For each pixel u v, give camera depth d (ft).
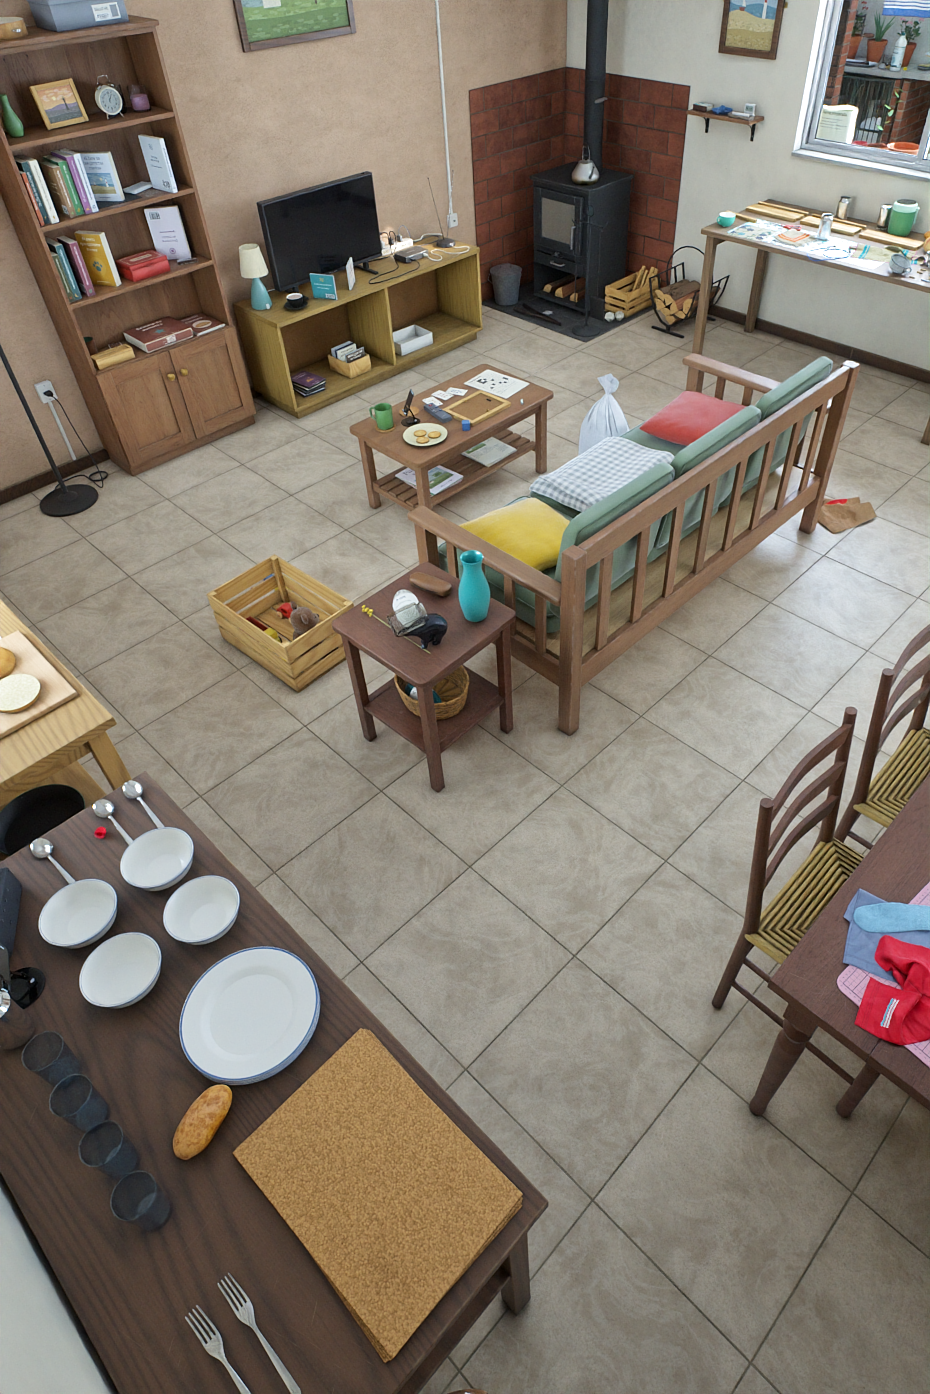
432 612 9.031
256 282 14.709
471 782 9.739
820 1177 6.821
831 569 12.365
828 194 15.841
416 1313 4.067
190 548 13.087
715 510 11.416
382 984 8.055
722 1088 7.318
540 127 18.455
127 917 5.661
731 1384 5.928
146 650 11.455
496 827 9.292
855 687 10.670
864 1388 5.897
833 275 16.559
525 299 19.709
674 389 16.430
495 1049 7.596
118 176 12.937
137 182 13.167
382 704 9.796
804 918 6.797
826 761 9.840
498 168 18.163
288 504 13.892
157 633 11.705
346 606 10.780
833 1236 6.535
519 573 9.195
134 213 13.347
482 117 17.253
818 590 12.034
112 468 14.818
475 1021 7.780
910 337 16.157
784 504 11.826
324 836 9.257
